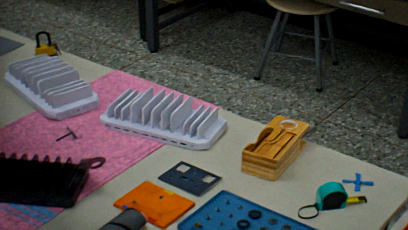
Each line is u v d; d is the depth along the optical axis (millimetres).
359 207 1450
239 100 3060
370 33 3426
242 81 3200
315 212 1431
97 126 1656
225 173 1528
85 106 1694
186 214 1410
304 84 3199
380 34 3399
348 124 2933
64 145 1586
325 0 2715
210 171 1532
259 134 1557
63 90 1679
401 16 2575
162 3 3892
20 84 1762
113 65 3278
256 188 1489
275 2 2992
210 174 1510
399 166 2698
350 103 3075
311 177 1529
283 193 1478
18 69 1734
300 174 1536
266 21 3749
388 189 1504
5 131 1623
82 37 3507
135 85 1821
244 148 1503
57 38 3487
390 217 1432
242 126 1686
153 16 3270
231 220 1396
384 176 1542
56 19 3668
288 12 2954
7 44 1990
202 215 1406
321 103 3066
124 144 1599
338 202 1431
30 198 1396
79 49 3398
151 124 1632
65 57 1941
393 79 3271
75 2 3858
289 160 1546
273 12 3747
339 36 3599
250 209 1427
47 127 1644
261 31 3644
